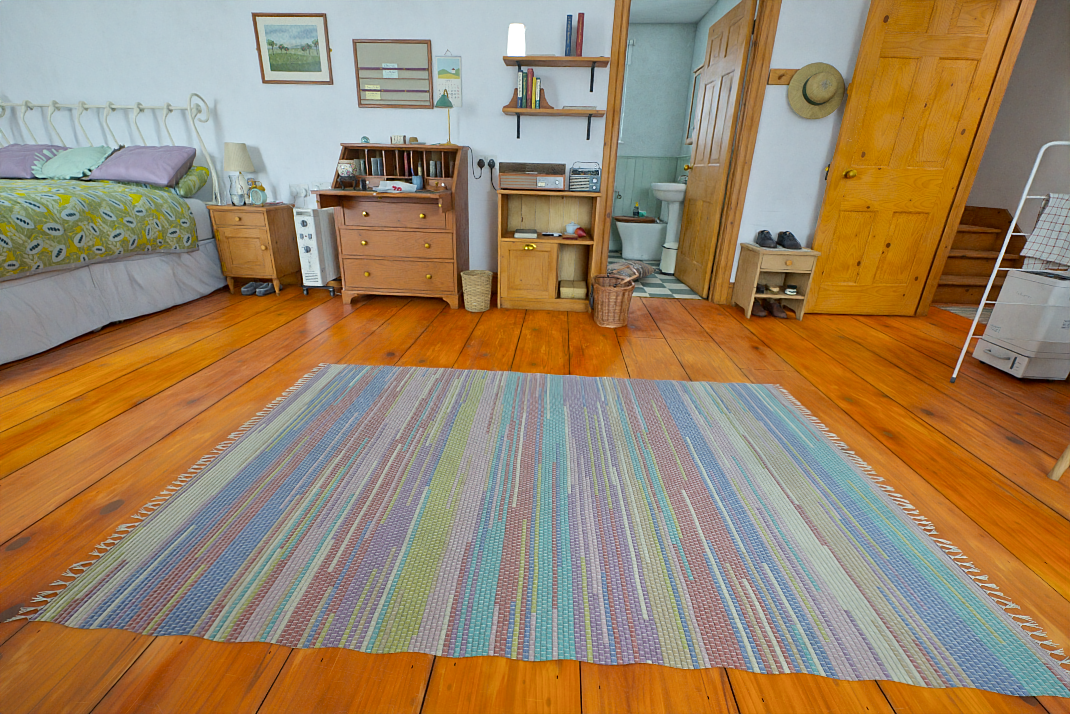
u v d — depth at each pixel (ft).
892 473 5.013
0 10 10.480
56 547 3.763
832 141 10.118
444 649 3.040
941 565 3.806
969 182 9.910
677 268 14.096
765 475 4.893
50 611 3.218
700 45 15.572
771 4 9.322
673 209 14.580
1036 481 4.948
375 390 6.518
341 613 3.254
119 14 10.323
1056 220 6.374
